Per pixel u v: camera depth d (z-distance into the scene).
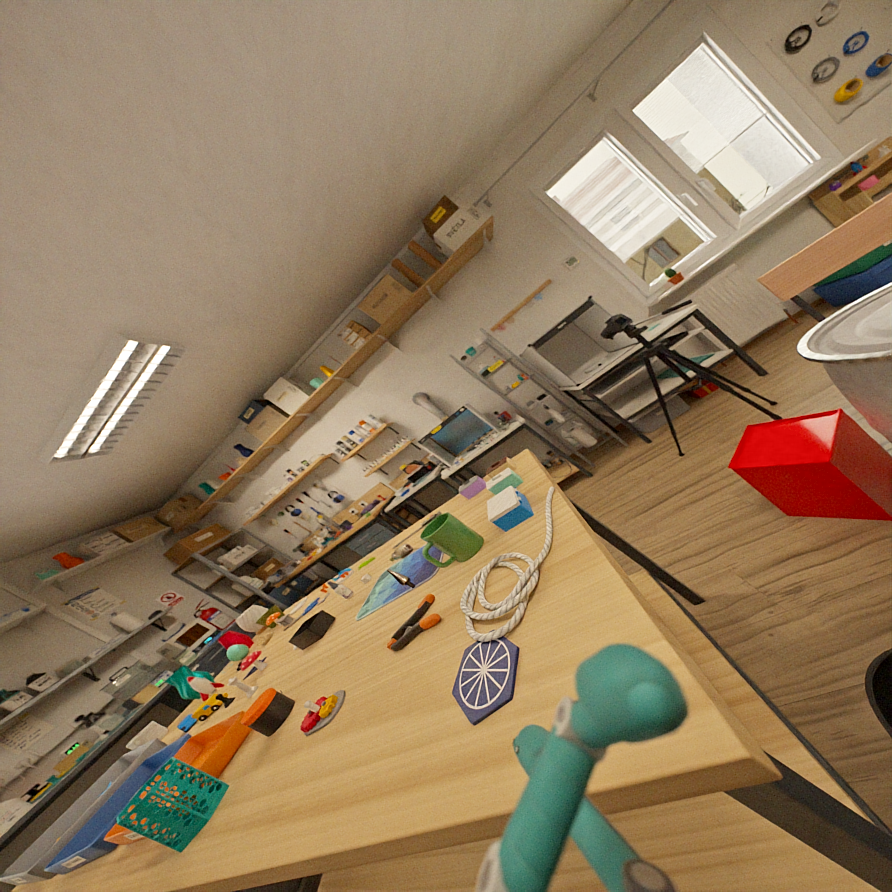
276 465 3.033
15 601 2.161
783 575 0.850
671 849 0.473
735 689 0.580
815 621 0.725
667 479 1.549
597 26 1.660
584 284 2.183
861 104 1.719
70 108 0.768
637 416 2.076
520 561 0.400
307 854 0.241
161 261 1.215
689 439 1.725
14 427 1.406
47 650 2.072
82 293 1.129
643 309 2.197
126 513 2.931
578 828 0.102
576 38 1.635
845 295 1.802
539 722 0.210
